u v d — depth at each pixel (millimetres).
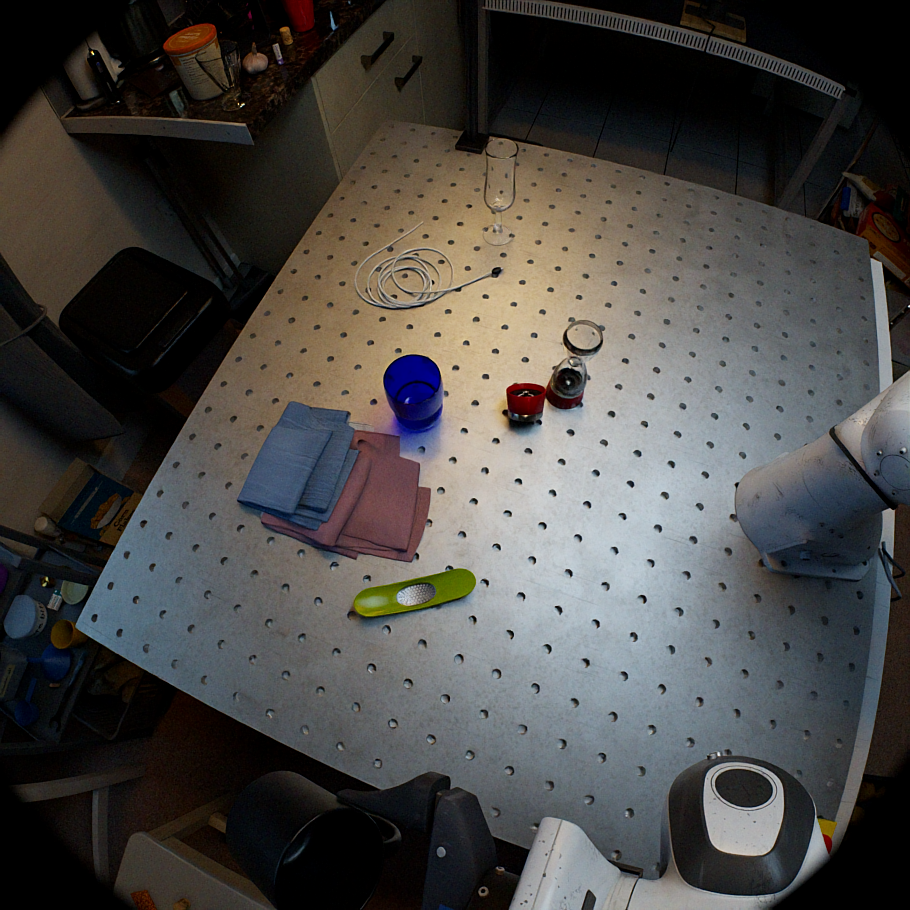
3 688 929
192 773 1250
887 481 355
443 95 1804
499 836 535
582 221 900
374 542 672
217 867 847
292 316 843
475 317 826
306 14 1007
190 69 875
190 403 1232
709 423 727
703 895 201
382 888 1128
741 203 911
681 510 678
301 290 865
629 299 824
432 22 1499
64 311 1126
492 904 232
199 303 1101
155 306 1090
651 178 943
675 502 683
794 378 751
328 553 678
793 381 749
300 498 673
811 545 583
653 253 873
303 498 672
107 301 1113
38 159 996
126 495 1457
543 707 590
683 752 559
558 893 187
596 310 817
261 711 601
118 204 1280
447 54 1704
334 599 653
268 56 1010
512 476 709
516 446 728
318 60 1020
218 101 945
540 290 839
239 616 650
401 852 1162
